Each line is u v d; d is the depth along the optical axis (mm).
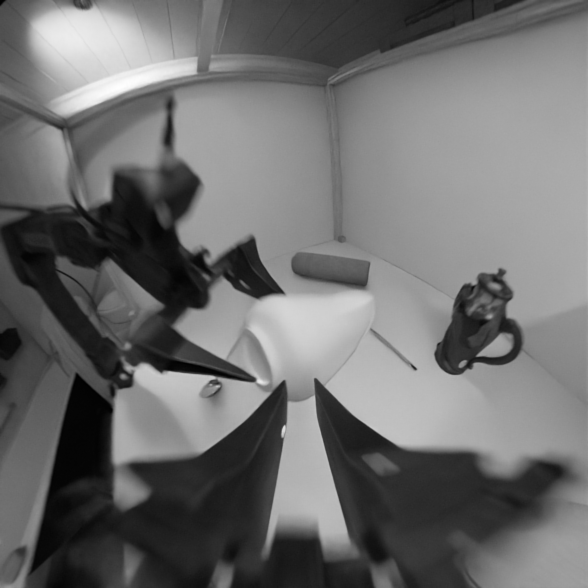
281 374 110
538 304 211
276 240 752
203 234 593
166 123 59
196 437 249
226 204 580
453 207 366
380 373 330
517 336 147
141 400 296
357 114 455
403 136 379
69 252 100
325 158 648
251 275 179
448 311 432
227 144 464
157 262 123
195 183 97
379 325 431
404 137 378
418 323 417
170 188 80
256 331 118
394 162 459
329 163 668
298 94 441
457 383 272
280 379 111
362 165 574
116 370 294
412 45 133
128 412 265
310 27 306
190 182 91
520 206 194
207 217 570
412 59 175
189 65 427
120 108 201
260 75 330
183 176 89
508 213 231
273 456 58
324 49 505
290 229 756
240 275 188
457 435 194
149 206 75
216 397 318
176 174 85
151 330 91
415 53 152
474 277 382
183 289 133
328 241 882
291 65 674
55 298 151
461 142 248
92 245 105
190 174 93
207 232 597
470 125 199
